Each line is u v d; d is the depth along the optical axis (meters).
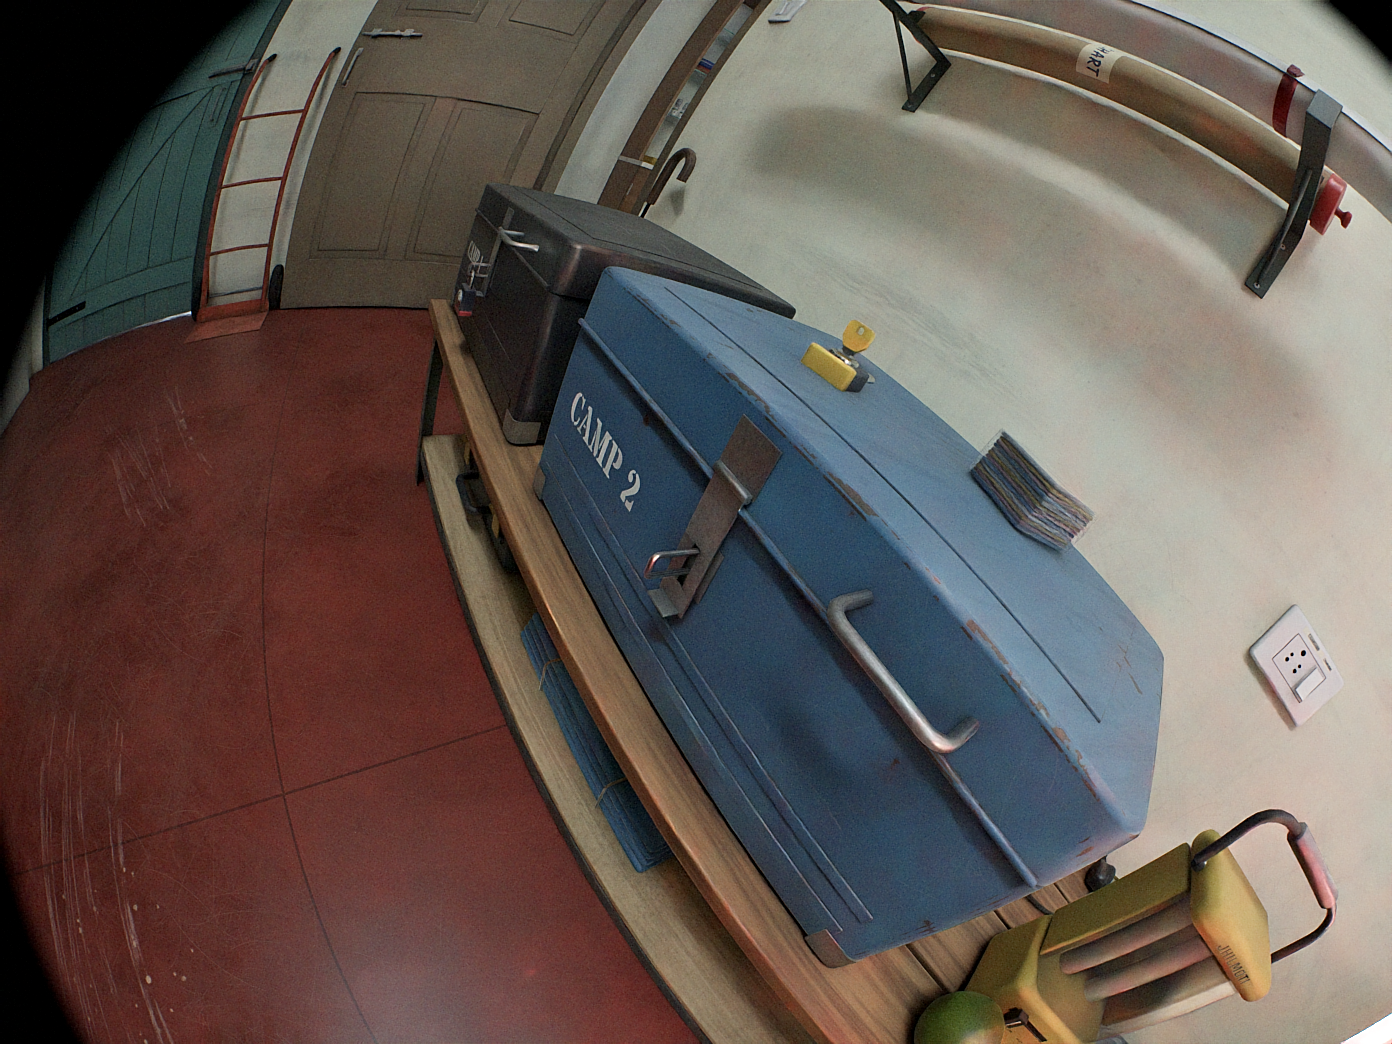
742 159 0.752
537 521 0.493
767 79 0.653
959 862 0.242
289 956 0.335
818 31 0.541
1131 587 0.534
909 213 0.593
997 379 0.589
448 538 0.790
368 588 0.752
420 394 1.172
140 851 0.220
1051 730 0.200
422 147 0.936
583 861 0.597
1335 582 0.347
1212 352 0.395
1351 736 0.342
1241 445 0.403
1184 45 0.128
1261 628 0.425
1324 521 0.346
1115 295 0.453
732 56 0.680
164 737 0.340
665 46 1.197
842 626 0.219
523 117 1.074
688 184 0.859
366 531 0.817
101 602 0.290
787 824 0.327
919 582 0.231
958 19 0.327
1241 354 0.370
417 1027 0.392
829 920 0.316
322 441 0.866
